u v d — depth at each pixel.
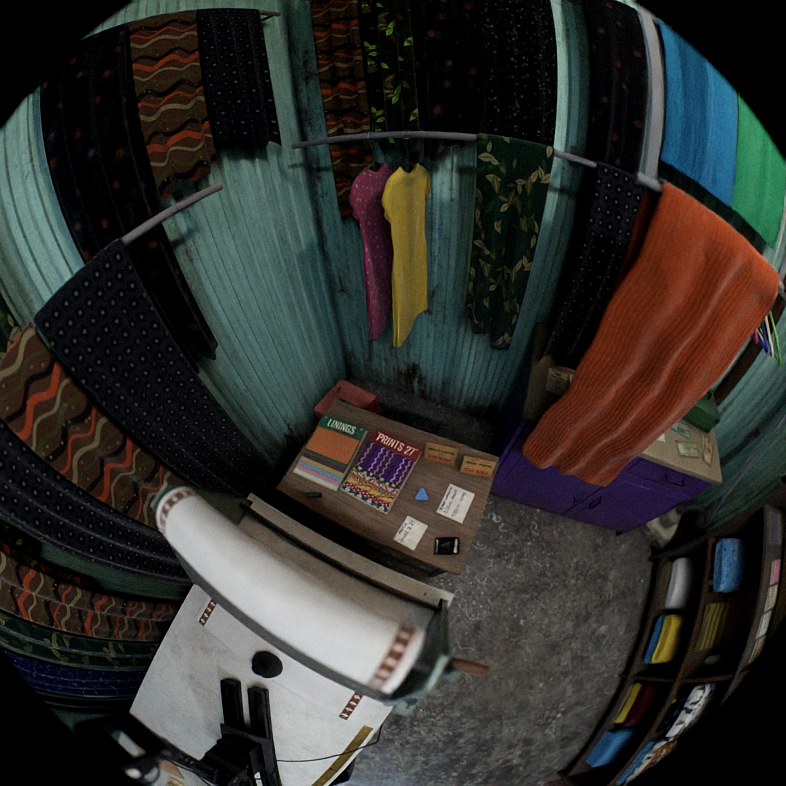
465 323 1.289
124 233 0.404
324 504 0.748
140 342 0.479
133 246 0.454
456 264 1.090
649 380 0.420
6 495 0.163
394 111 0.607
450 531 0.679
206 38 0.210
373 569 0.598
